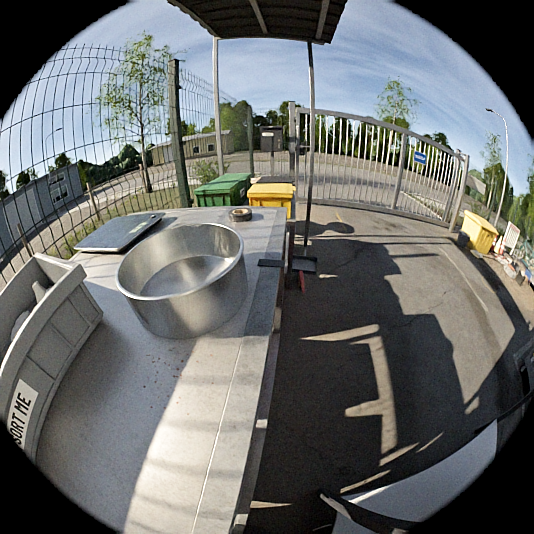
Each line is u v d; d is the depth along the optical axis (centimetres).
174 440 10.8
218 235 30.0
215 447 10.7
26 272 18.9
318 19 34.4
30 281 20.3
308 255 188.9
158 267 30.3
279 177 151.3
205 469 8.8
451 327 99.0
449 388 61.6
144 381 15.3
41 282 24.2
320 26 42.6
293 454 57.6
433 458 28.8
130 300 17.2
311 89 103.5
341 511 15.6
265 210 53.0
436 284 142.7
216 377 16.6
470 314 102.6
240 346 19.7
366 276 159.3
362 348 102.8
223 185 116.5
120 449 8.2
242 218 45.9
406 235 231.9
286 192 107.0
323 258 184.1
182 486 6.9
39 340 9.5
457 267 163.9
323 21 34.7
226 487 7.5
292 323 123.4
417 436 47.0
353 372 90.8
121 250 36.9
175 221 50.2
